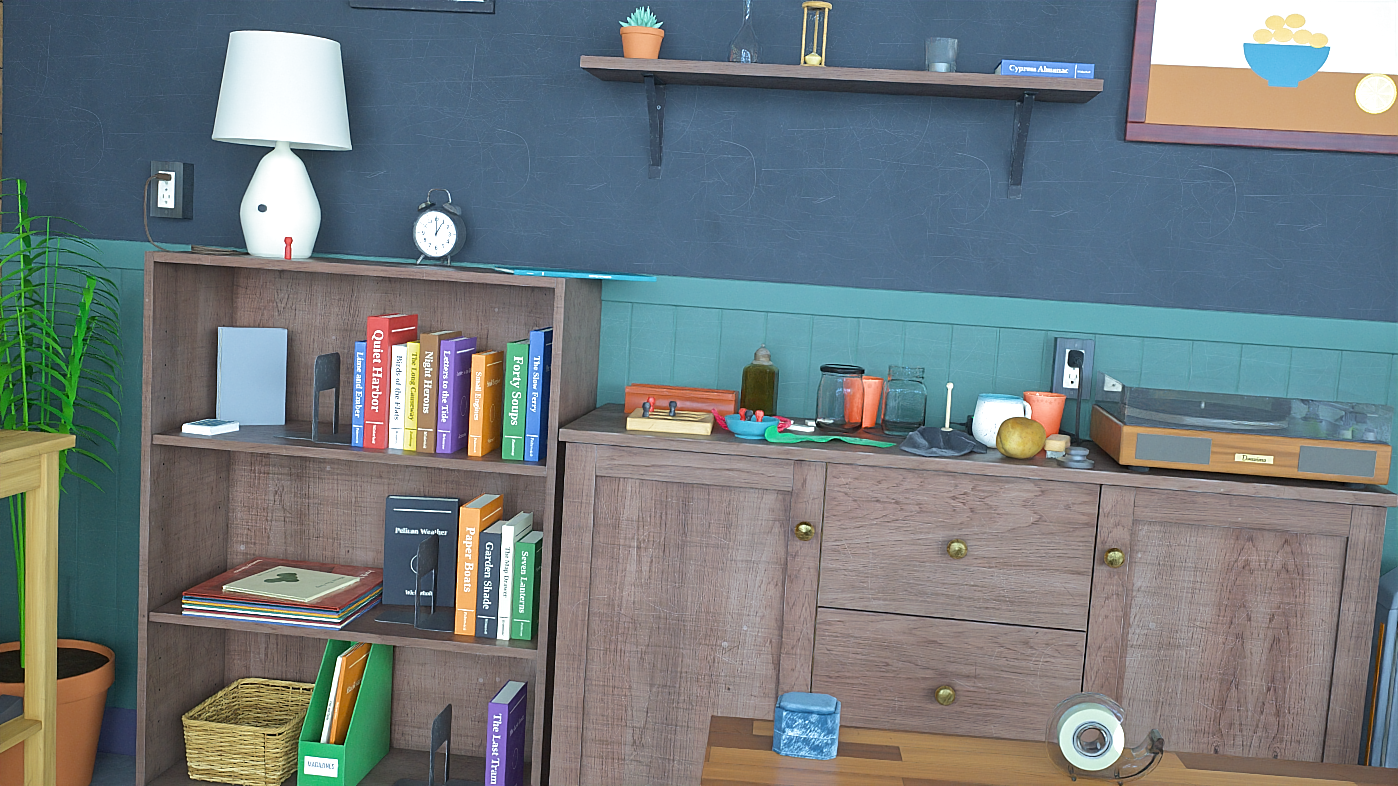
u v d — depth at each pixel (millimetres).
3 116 2913
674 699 2436
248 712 2916
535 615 2612
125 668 3003
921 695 2370
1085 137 2638
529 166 2780
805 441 2421
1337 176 2587
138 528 2967
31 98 2901
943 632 2355
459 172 2800
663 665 2432
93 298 2708
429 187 2811
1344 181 2586
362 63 2803
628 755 2457
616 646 2440
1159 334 2647
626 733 2453
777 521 2380
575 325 2558
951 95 2630
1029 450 2330
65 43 2880
